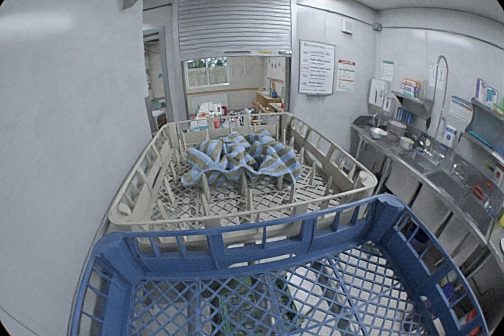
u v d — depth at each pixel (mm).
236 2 1385
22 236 73
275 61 4219
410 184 1219
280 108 3366
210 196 402
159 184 449
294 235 301
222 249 231
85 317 123
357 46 1813
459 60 689
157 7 1245
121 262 188
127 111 426
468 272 583
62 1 83
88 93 244
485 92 449
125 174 402
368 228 281
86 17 169
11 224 58
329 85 2038
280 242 255
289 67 1869
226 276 244
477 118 671
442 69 959
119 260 185
